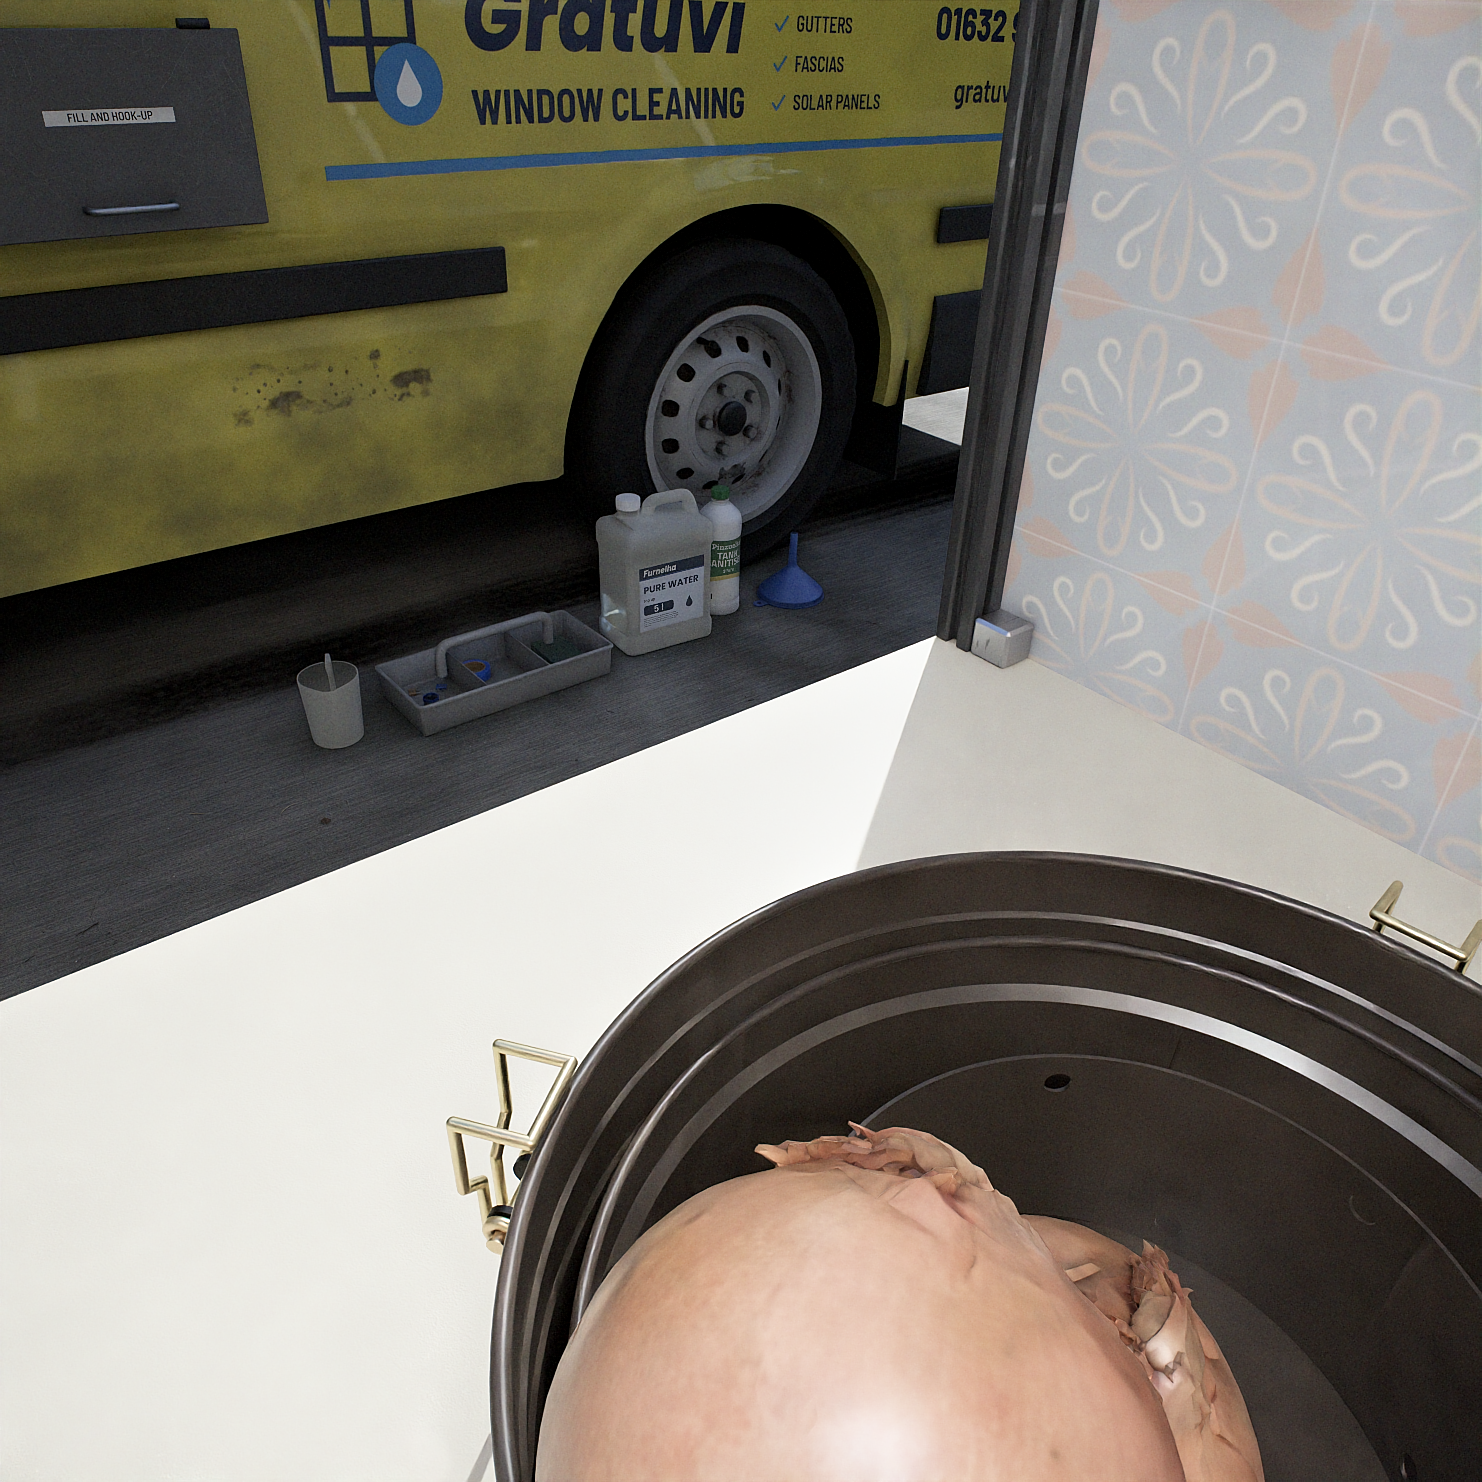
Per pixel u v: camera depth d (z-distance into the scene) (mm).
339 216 1626
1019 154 409
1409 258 336
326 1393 229
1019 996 273
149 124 1357
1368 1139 249
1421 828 389
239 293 1581
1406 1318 213
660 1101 223
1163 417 417
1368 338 353
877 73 2089
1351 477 371
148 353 1561
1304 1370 238
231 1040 306
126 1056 300
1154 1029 270
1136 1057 276
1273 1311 246
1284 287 368
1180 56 369
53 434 1530
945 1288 118
